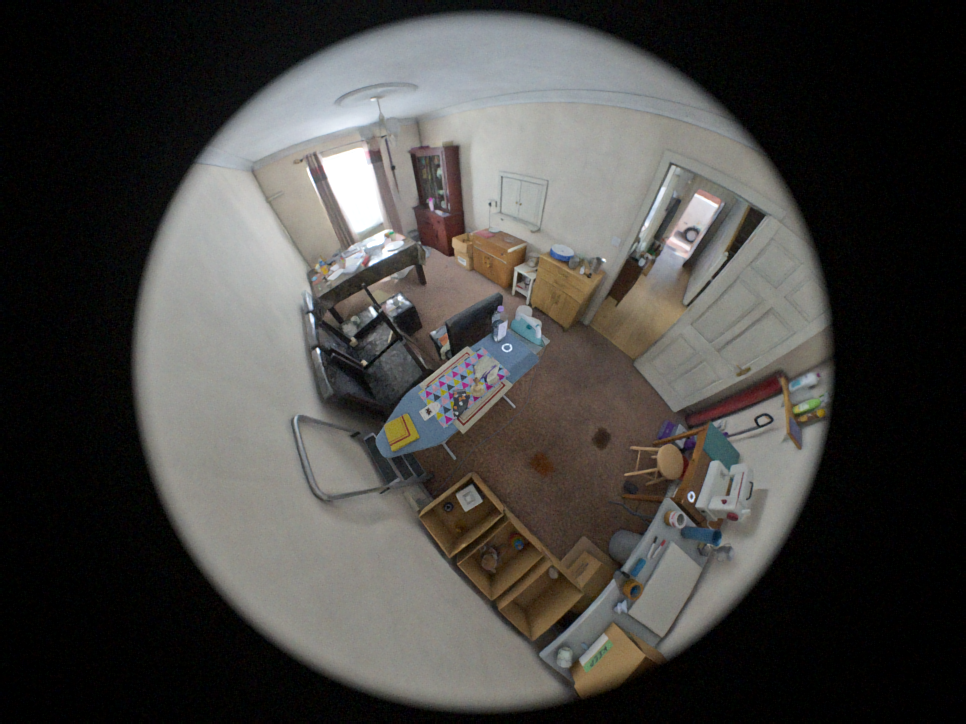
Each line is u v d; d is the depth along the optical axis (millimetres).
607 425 1795
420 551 741
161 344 171
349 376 1263
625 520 1293
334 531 437
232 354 435
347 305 2836
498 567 980
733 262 812
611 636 411
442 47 345
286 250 1675
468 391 1096
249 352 537
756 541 368
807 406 425
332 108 743
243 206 816
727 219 2347
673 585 513
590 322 2545
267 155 1113
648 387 1999
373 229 3047
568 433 1778
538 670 362
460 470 1625
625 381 2054
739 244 2037
